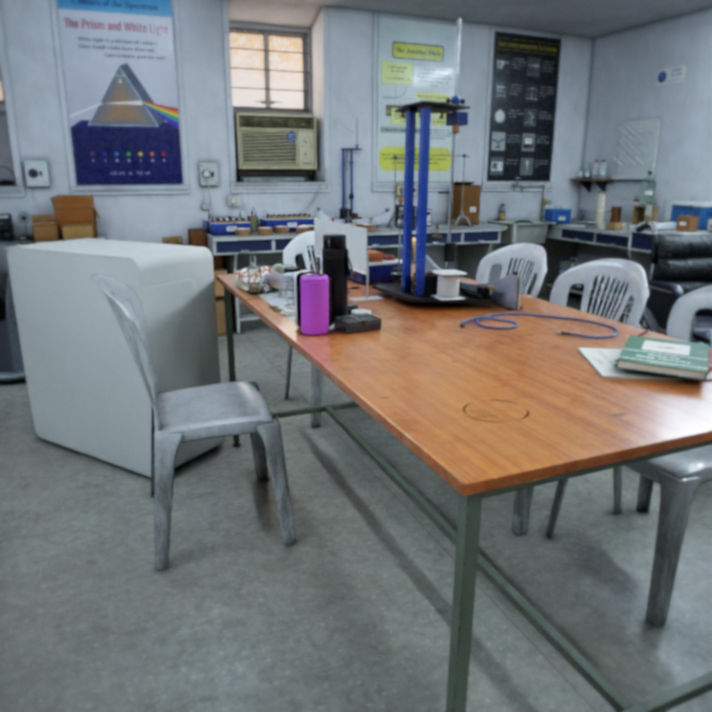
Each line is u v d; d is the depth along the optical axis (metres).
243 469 2.503
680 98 4.860
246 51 4.865
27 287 2.512
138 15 4.184
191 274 2.359
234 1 4.441
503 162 5.606
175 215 4.643
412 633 1.607
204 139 4.576
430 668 1.490
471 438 0.970
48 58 4.053
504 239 5.572
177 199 4.618
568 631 1.611
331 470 2.499
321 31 4.719
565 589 1.778
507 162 5.622
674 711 1.360
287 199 4.940
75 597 1.731
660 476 1.589
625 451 0.933
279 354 4.099
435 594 1.759
